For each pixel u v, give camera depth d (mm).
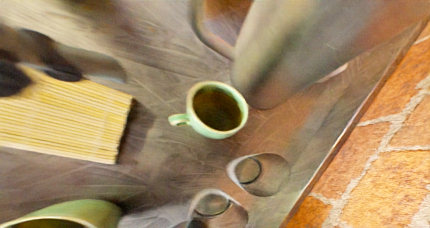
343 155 232
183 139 193
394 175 163
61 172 153
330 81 268
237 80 177
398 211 144
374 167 184
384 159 180
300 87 156
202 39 131
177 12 152
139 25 143
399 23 81
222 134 156
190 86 178
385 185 164
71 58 62
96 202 151
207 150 211
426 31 231
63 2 121
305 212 233
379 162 183
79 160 156
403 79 218
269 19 101
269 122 241
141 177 186
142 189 191
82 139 145
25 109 125
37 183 148
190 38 163
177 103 177
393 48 243
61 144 140
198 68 175
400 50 229
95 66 68
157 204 205
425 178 141
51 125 133
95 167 163
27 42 53
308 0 80
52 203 158
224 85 137
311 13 84
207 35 130
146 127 172
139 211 198
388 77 235
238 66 160
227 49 146
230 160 232
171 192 208
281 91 163
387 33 89
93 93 137
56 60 59
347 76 282
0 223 146
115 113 148
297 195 241
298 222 233
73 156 147
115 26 137
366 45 98
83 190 165
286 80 142
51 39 59
